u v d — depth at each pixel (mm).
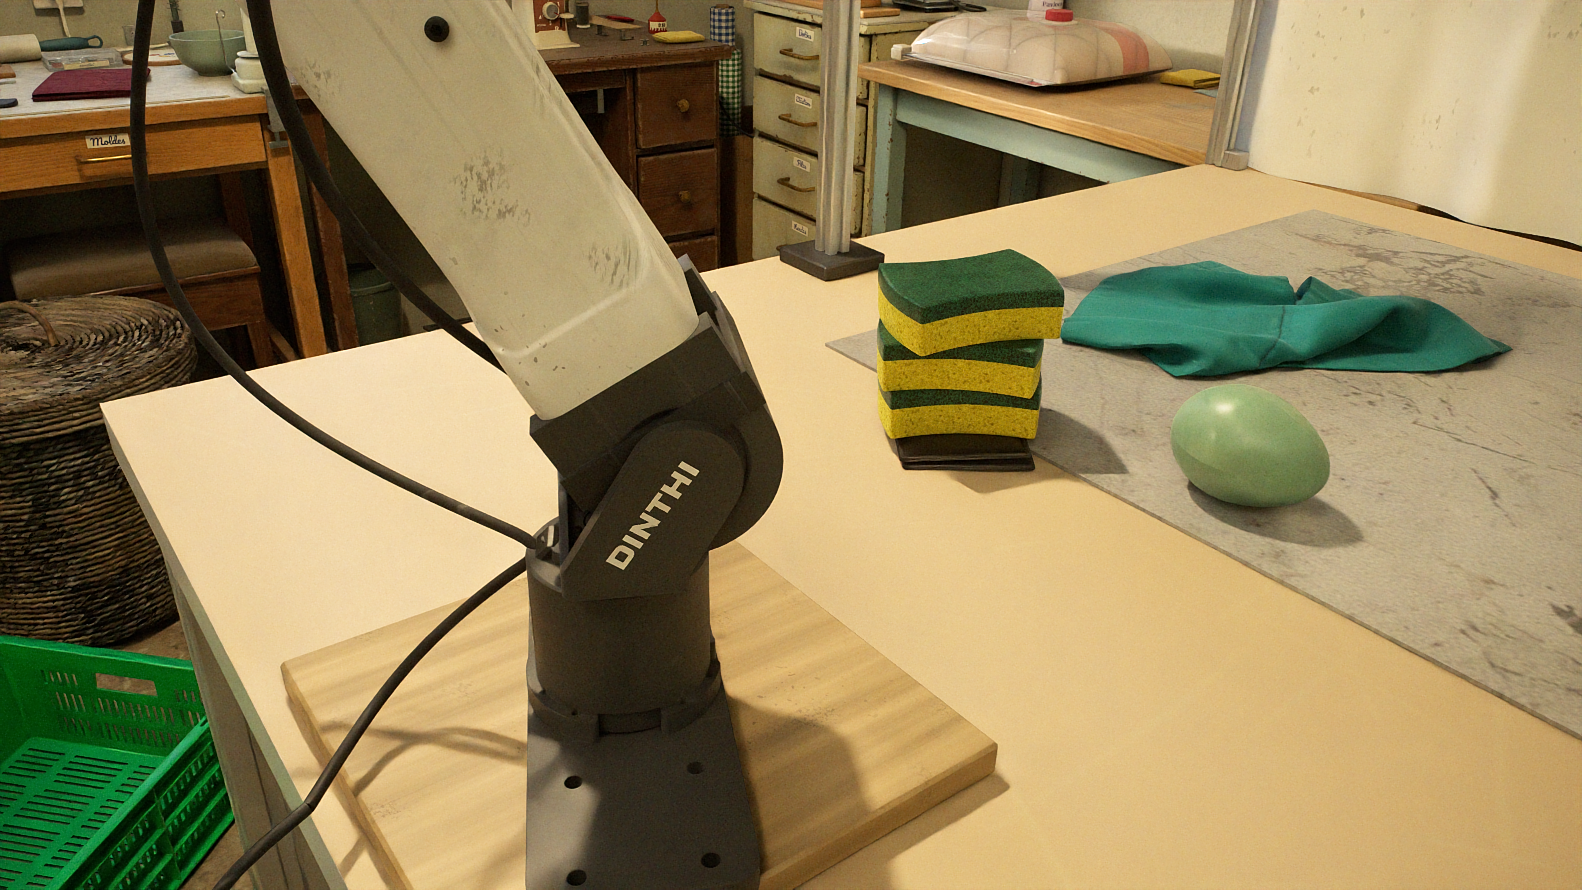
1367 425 680
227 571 527
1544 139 1006
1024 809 409
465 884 356
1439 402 711
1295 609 519
